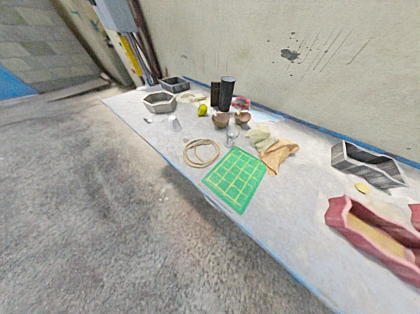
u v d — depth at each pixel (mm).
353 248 295
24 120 1717
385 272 268
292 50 538
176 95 849
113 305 664
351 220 335
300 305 705
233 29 633
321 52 486
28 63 2024
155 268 774
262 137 501
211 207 1054
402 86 416
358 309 229
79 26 2150
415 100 418
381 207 372
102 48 2155
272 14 505
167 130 570
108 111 2015
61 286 699
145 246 846
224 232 932
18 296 666
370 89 467
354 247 297
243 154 488
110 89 2628
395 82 420
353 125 572
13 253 781
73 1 1689
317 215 344
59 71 2316
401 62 389
